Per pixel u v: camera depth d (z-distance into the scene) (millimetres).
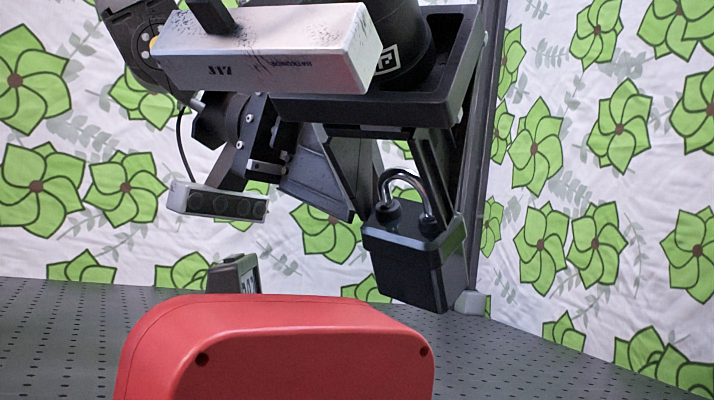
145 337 233
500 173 1158
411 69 354
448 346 846
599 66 951
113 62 1028
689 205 777
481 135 1196
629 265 854
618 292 866
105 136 1026
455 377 686
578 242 949
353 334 248
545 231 1022
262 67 268
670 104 821
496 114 1192
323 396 244
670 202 804
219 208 597
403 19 337
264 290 1108
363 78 260
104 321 760
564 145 1004
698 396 729
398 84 356
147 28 552
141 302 901
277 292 1115
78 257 1017
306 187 501
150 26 553
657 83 845
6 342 618
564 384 712
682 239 781
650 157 842
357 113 358
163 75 555
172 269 1061
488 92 1196
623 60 907
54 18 1000
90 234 1021
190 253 1069
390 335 258
